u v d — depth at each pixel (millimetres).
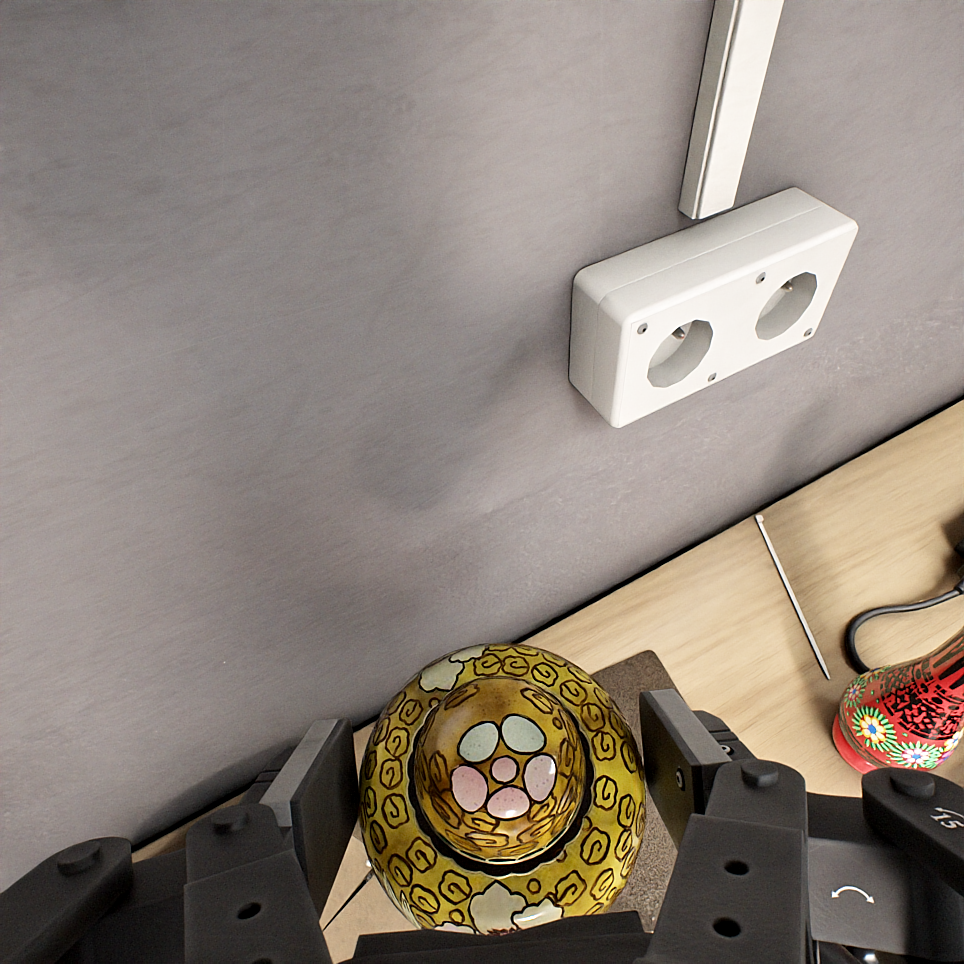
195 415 249
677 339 322
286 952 60
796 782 91
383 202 226
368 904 379
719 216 311
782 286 314
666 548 581
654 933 58
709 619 544
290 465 291
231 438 265
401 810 123
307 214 216
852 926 85
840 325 451
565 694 135
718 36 238
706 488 532
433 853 119
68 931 78
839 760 470
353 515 337
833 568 565
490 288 276
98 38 161
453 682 138
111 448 241
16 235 180
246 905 68
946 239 439
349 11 182
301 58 184
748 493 586
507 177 243
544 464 391
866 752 428
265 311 233
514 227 260
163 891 87
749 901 61
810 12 258
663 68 243
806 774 466
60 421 224
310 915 65
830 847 85
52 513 248
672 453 461
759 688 506
